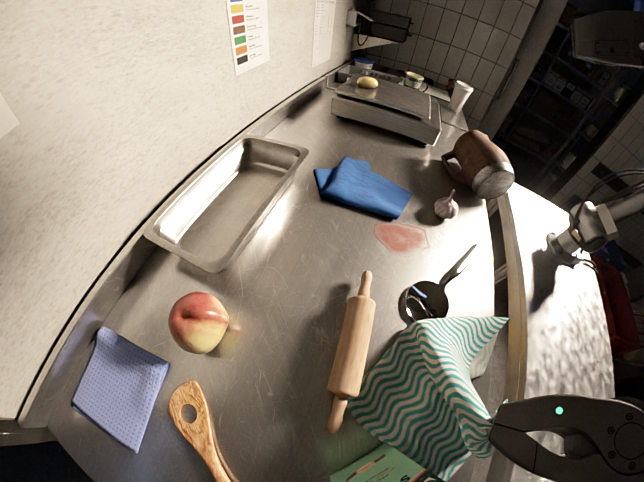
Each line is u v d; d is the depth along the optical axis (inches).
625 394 23.47
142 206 13.31
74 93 6.18
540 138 87.46
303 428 9.36
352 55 43.15
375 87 24.68
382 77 38.28
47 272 7.52
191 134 15.15
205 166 15.88
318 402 10.19
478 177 18.17
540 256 15.85
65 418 6.84
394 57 46.54
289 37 20.26
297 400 10.17
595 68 50.69
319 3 21.33
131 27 6.90
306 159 21.11
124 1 5.65
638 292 44.81
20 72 3.44
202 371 10.41
